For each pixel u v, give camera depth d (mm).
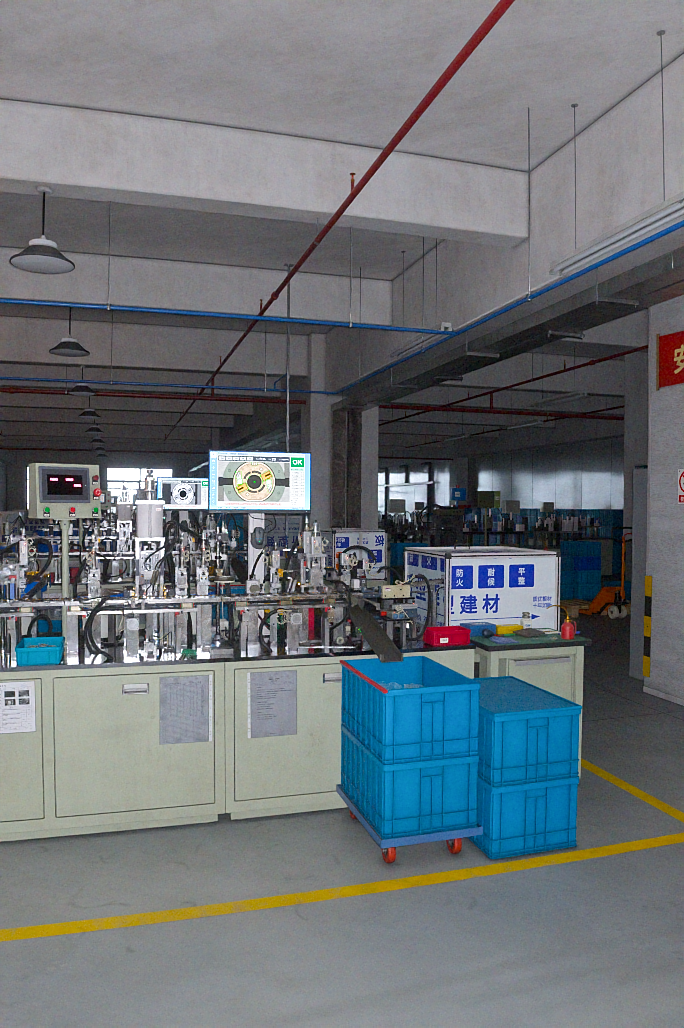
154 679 3332
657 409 5844
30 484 3570
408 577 4738
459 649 3753
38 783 3198
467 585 4216
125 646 3557
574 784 3218
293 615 3528
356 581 3842
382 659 3449
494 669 3798
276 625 3764
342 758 3538
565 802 3207
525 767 3146
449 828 3070
